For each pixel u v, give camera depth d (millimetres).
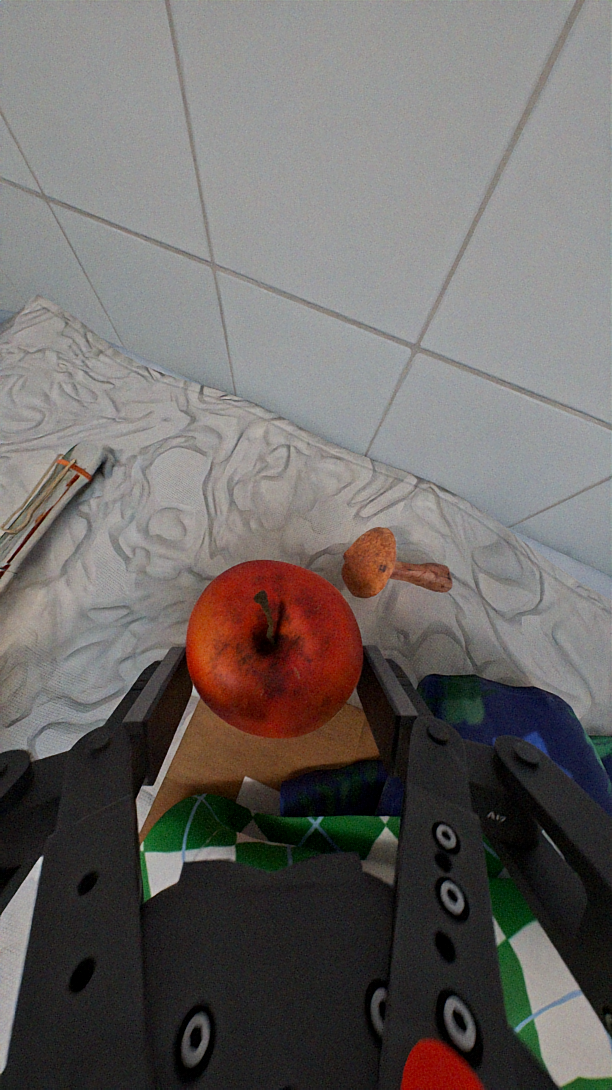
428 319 206
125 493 164
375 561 125
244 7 137
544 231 149
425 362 232
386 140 149
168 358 385
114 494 163
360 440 340
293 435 186
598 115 118
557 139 127
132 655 134
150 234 253
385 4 120
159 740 81
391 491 175
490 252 165
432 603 151
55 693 126
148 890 97
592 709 137
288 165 175
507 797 62
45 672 129
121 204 244
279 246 213
